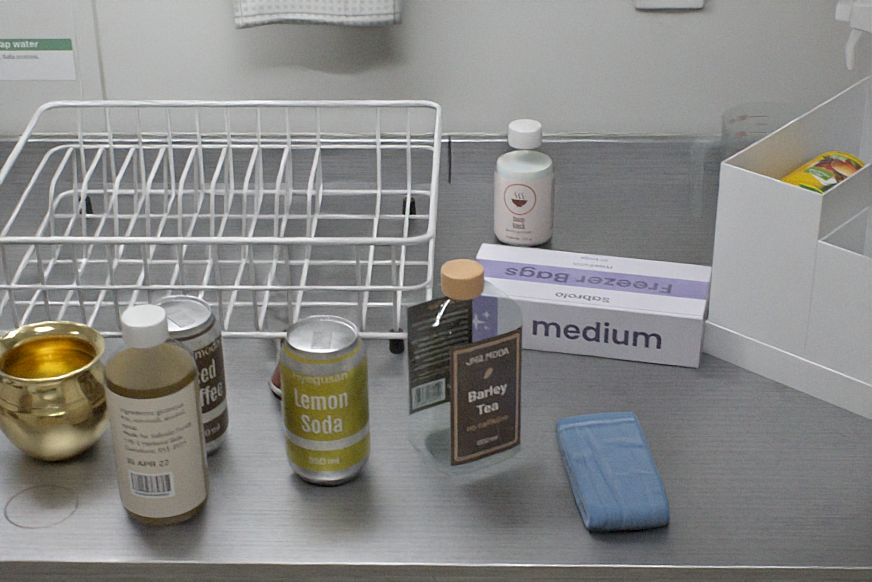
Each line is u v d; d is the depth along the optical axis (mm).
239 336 1417
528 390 1377
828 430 1320
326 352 1202
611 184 1722
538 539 1202
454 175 1725
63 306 1463
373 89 1693
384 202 1692
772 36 1652
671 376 1394
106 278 1557
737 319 1390
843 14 1510
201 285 1543
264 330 1434
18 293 1534
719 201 1355
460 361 1217
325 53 1675
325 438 1232
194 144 1716
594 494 1213
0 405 1263
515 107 1699
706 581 1179
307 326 1240
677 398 1364
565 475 1271
